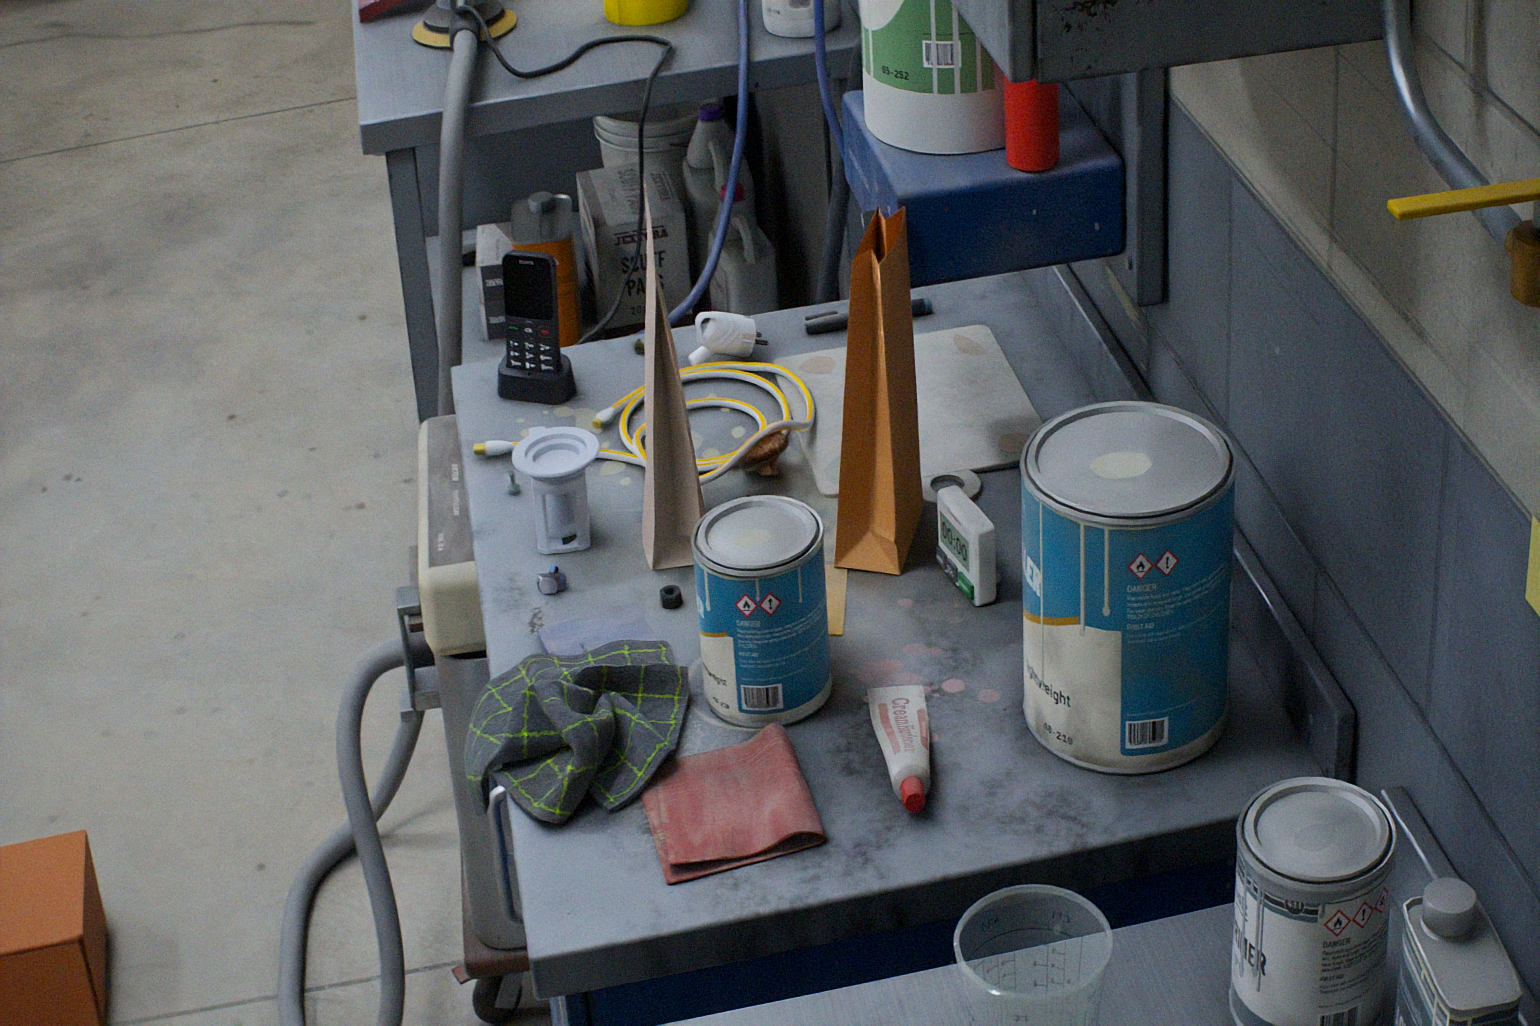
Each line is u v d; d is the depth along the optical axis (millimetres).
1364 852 1482
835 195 3004
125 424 4483
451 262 3034
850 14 3190
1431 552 1552
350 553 4024
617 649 1950
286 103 5827
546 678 1894
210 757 3565
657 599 2034
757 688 1852
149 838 3409
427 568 2730
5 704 3723
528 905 1713
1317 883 1466
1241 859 1503
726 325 2357
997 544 2064
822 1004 1603
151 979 3150
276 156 5541
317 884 3296
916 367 2331
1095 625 1736
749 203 4116
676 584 2051
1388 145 1534
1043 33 1416
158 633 3863
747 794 1788
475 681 2779
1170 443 1775
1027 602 1795
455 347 3088
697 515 2054
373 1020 3056
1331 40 1454
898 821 1760
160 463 4343
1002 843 1729
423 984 3108
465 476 2236
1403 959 1422
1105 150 2047
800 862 1730
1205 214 1928
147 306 4915
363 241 5088
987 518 1969
